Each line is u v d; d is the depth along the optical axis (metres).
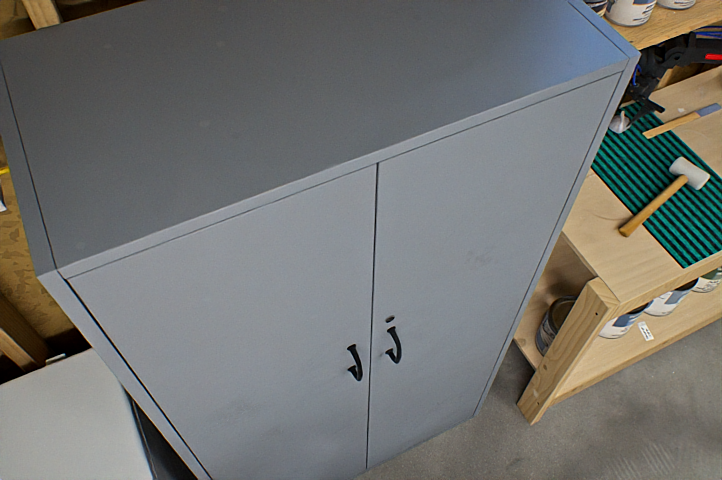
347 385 1.504
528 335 2.299
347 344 1.323
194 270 0.891
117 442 1.484
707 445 2.320
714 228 1.753
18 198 0.826
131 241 0.789
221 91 0.938
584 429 2.351
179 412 1.209
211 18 1.032
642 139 1.937
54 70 0.962
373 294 1.205
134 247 0.798
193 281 0.910
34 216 0.810
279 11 1.043
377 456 2.136
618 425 2.360
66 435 1.493
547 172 1.146
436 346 1.578
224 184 0.840
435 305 1.377
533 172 1.122
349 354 1.368
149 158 0.865
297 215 0.903
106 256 0.788
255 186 0.838
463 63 0.974
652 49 1.800
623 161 1.887
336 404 1.569
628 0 1.440
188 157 0.866
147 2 1.055
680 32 1.498
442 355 1.650
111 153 0.869
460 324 1.536
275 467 1.728
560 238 2.536
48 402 1.537
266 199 0.844
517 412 2.385
